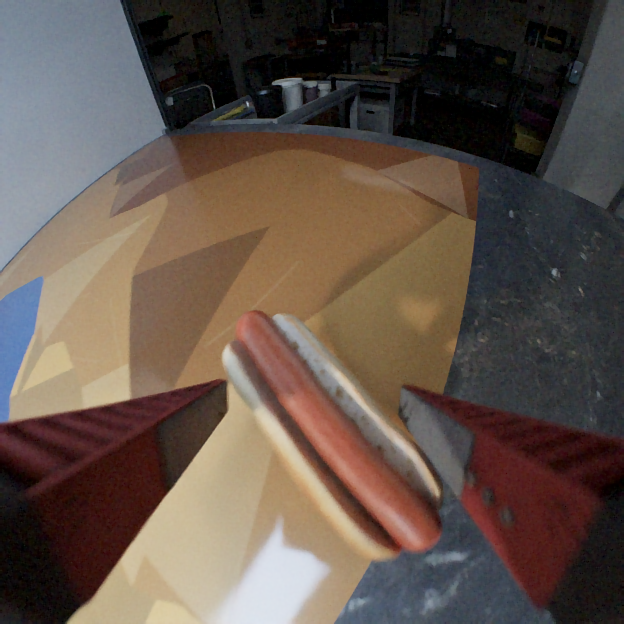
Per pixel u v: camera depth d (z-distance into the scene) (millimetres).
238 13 2227
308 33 1767
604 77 451
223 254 277
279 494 150
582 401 150
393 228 274
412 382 183
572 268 225
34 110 309
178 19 2694
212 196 352
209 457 166
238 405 187
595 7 327
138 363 213
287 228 289
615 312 186
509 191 313
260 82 3259
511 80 2188
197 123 852
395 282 234
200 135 550
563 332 186
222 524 140
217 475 159
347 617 101
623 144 549
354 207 301
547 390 162
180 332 227
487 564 106
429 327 206
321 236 276
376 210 294
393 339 204
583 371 163
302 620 101
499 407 164
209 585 115
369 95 2206
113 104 464
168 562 123
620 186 670
